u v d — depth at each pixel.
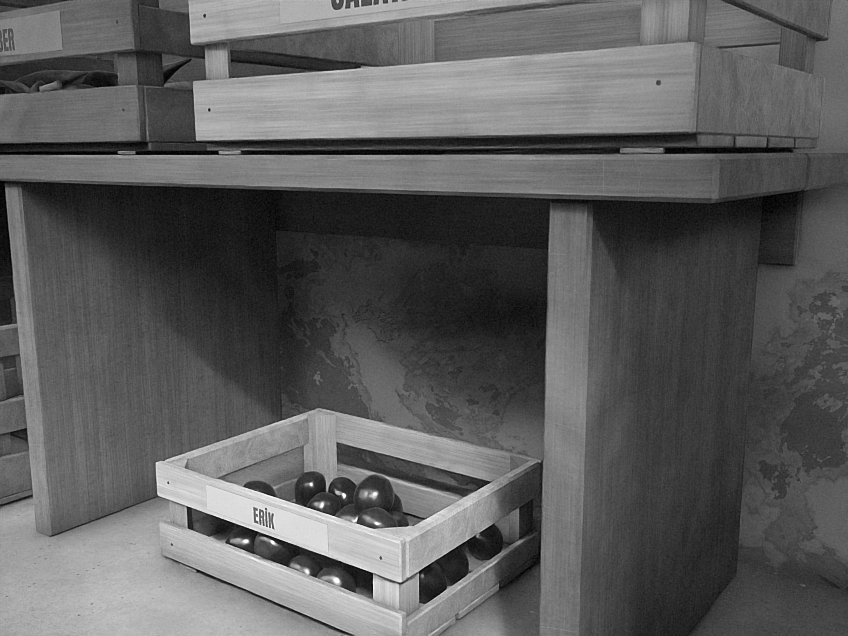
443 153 1.135
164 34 0.847
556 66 0.574
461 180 0.605
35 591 0.921
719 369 0.820
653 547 0.729
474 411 1.169
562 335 0.591
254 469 1.271
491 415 1.154
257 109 0.744
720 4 0.814
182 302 1.165
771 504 0.951
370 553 0.780
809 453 0.919
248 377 1.276
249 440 1.047
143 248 1.107
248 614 0.872
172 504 0.963
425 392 1.214
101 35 0.847
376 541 0.773
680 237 0.700
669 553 0.763
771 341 0.924
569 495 0.607
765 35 0.795
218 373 1.229
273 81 0.728
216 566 0.918
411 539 0.770
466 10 0.608
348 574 0.849
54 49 0.896
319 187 0.685
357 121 0.681
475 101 0.615
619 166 0.535
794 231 0.861
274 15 0.716
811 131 0.759
